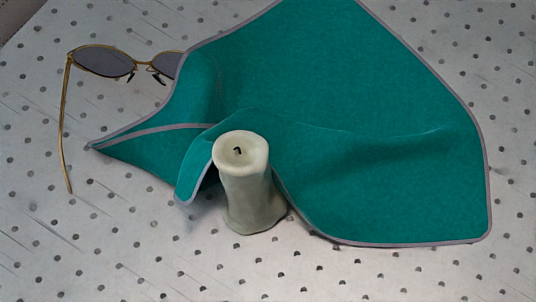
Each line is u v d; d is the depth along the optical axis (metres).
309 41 0.797
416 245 0.733
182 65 0.737
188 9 0.804
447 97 0.784
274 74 0.783
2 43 1.085
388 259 0.729
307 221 0.709
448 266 0.729
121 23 0.796
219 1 0.809
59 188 0.737
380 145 0.732
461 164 0.761
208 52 0.749
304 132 0.751
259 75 0.782
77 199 0.734
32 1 1.086
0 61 0.776
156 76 0.757
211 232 0.732
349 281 0.721
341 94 0.779
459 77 0.793
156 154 0.718
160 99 0.771
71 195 0.735
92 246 0.721
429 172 0.757
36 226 0.724
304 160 0.743
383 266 0.727
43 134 0.754
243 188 0.652
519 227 0.745
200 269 0.718
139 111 0.766
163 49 0.788
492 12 0.819
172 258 0.720
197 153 0.682
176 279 0.714
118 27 0.794
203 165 0.671
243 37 0.792
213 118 0.741
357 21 0.807
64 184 0.739
